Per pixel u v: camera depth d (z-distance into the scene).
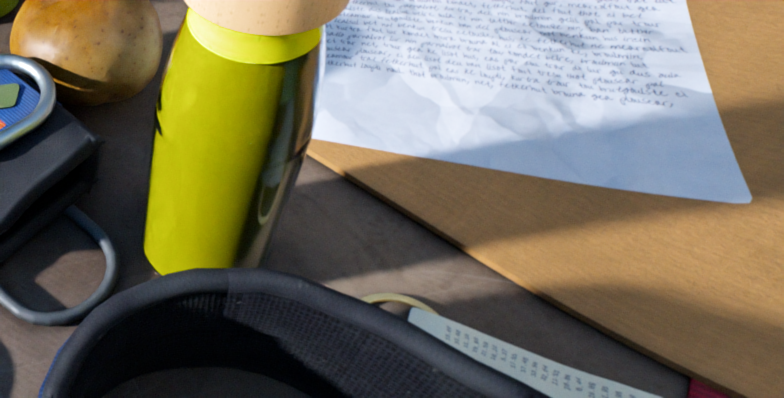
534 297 0.374
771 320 0.357
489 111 0.441
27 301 0.391
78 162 0.395
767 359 0.347
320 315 0.297
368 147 0.430
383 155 0.426
